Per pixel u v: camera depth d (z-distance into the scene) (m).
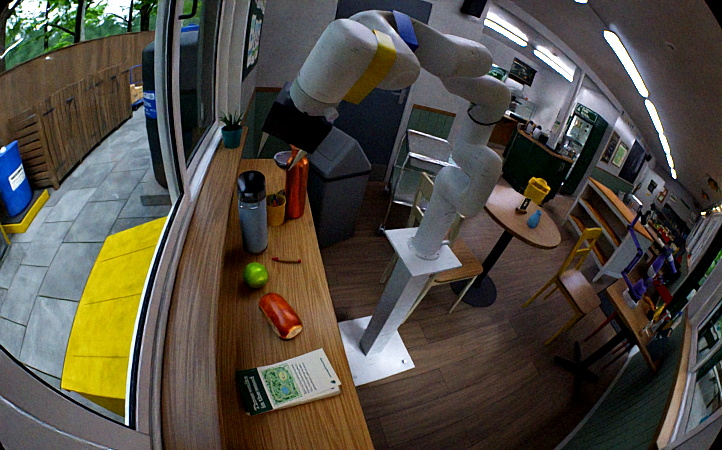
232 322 0.592
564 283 1.502
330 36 0.247
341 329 1.486
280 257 0.779
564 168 3.287
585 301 1.389
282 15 1.573
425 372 1.359
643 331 0.779
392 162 2.827
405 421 1.114
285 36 1.706
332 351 0.596
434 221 0.797
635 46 0.854
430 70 0.416
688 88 0.551
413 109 2.449
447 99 2.448
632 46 0.896
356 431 0.451
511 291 1.999
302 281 0.742
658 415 0.302
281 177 1.145
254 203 0.652
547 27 1.913
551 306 1.928
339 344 0.614
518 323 1.735
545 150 3.129
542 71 4.823
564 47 2.128
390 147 2.694
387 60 0.277
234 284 0.680
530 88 5.344
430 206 0.797
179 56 0.394
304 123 0.376
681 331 0.664
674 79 0.678
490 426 1.097
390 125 2.520
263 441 0.392
